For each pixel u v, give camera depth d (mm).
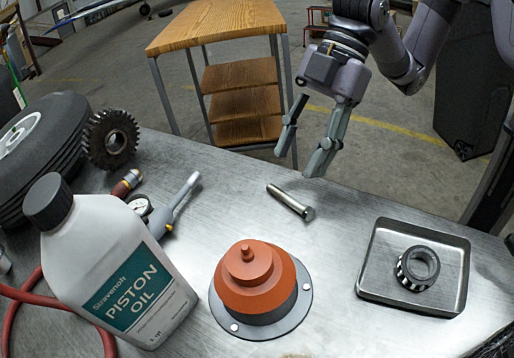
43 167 412
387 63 422
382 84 2395
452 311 233
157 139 569
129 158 526
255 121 2065
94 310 184
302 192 419
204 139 2107
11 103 761
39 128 436
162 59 3654
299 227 378
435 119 1798
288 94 1045
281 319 286
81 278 168
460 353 208
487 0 779
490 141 1485
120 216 197
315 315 290
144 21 6780
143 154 539
